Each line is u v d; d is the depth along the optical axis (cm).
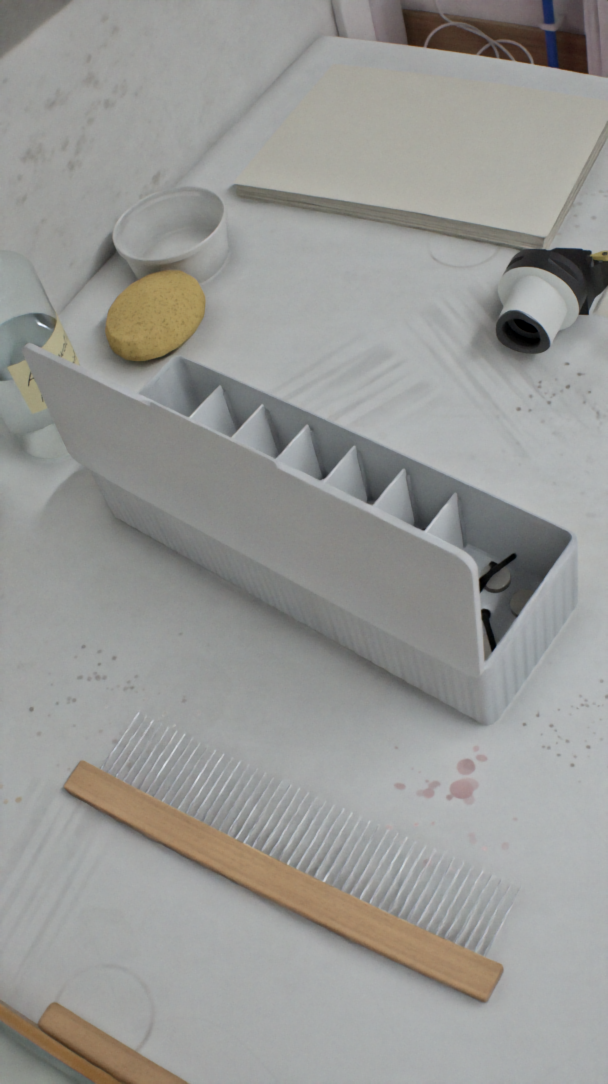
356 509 56.8
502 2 241.9
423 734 68.2
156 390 81.5
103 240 100.4
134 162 100.3
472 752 66.8
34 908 66.5
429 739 67.9
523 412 81.0
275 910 63.6
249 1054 58.8
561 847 62.2
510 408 81.5
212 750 70.5
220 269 97.2
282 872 63.6
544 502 76.1
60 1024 56.2
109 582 79.9
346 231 96.7
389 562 58.5
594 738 65.6
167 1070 59.1
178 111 103.0
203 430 61.5
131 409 65.5
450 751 67.2
